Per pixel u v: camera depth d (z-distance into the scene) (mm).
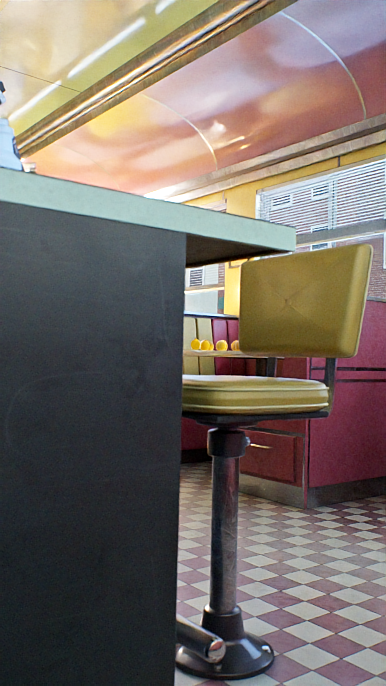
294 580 2041
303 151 4551
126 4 3959
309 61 4112
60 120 5330
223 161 5287
